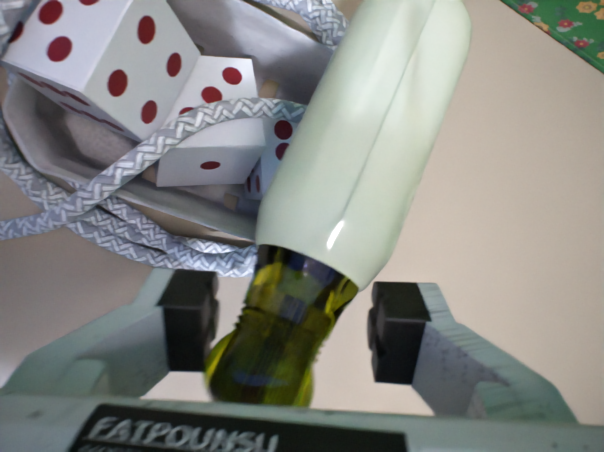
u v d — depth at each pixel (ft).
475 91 1.131
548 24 1.156
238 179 0.846
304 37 0.739
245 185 0.923
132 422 0.174
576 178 1.287
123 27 0.526
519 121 1.191
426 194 1.113
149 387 0.303
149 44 0.576
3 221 0.725
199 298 0.302
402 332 0.297
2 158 0.639
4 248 0.807
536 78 1.195
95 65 0.512
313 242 0.291
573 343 1.359
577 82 1.248
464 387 0.269
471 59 1.116
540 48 1.189
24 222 0.700
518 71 1.172
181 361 0.314
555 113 1.232
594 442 0.179
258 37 0.762
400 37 0.335
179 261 0.889
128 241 0.860
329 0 0.919
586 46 1.190
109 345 0.260
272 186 0.322
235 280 0.965
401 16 0.341
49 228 0.681
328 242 0.290
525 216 1.235
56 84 0.530
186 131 0.652
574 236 1.310
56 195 0.752
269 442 0.169
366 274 0.308
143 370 0.293
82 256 0.853
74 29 0.527
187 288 0.312
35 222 0.685
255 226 0.813
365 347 1.099
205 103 0.709
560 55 1.216
